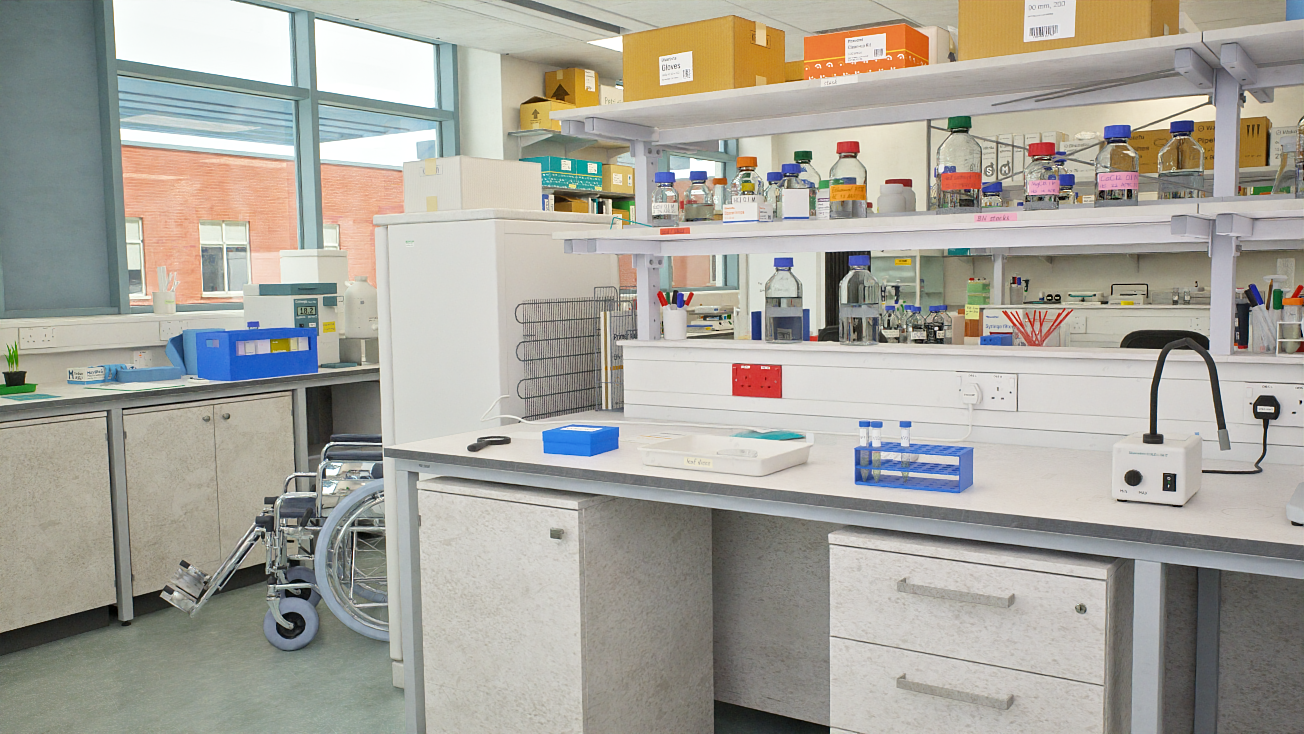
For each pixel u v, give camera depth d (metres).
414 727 2.818
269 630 3.946
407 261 3.382
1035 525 1.873
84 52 5.233
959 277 9.169
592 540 2.499
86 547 4.157
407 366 3.417
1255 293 2.368
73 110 5.200
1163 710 2.316
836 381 2.879
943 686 2.010
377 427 5.603
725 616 3.104
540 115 6.983
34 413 3.981
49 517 4.040
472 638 2.668
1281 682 2.340
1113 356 2.465
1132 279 8.425
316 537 5.124
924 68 2.367
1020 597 1.919
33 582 4.000
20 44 4.994
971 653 1.976
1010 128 8.844
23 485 3.960
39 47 5.063
